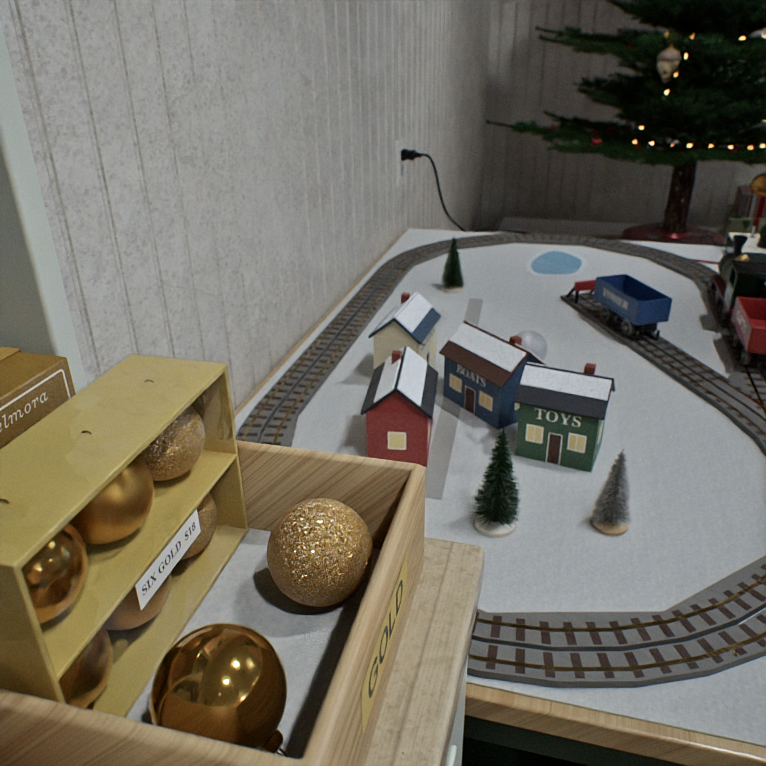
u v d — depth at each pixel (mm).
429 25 1920
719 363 1101
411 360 881
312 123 1171
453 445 896
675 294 1386
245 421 942
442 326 1255
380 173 1607
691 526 744
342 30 1262
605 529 733
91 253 666
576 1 2910
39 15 571
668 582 670
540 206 3323
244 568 419
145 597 332
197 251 855
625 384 1041
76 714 259
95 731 255
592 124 2611
